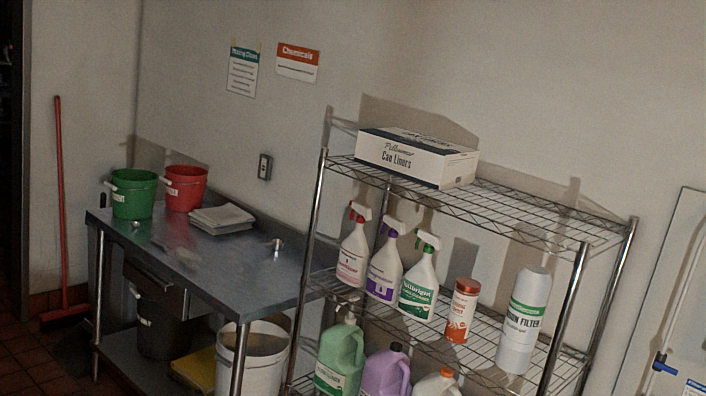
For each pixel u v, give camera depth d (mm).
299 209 2625
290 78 2571
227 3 2794
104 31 3175
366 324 2437
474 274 2074
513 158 1929
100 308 2820
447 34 2039
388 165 1843
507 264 1986
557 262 1870
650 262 1689
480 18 1951
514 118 1912
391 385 2004
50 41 2989
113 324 3211
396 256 1907
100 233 2701
